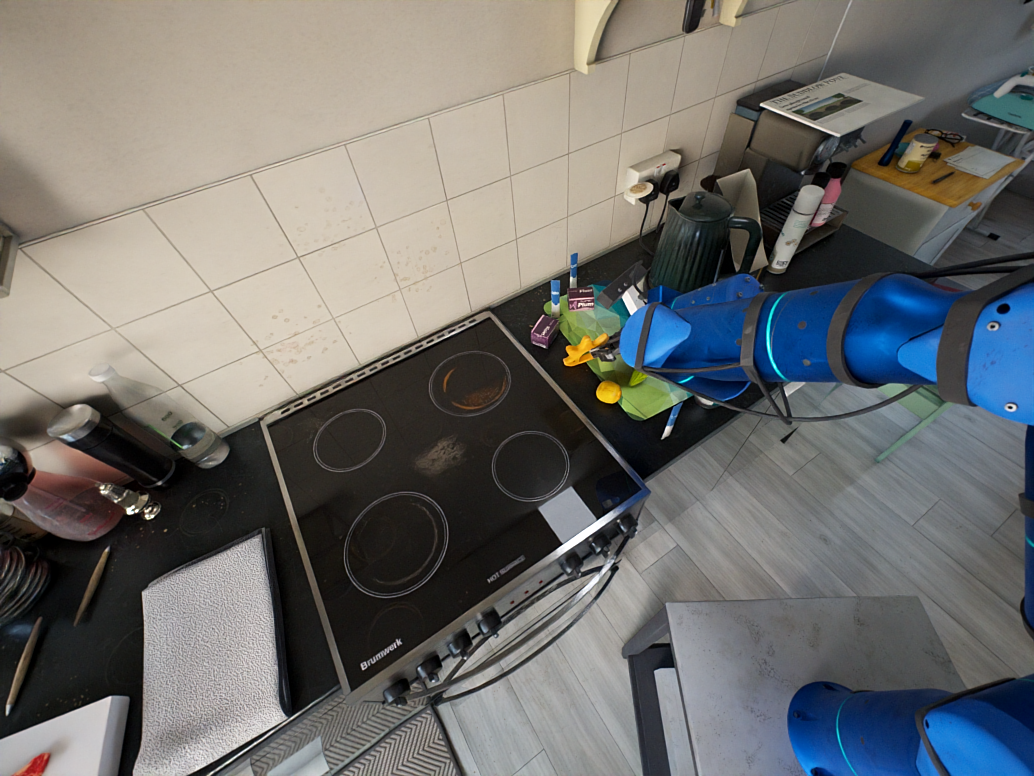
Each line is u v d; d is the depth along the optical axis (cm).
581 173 102.6
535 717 134.7
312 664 68.2
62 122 53.7
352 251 84.4
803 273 115.5
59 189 57.4
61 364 70.1
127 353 74.4
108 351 72.6
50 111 52.6
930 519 162.8
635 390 95.6
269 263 77.4
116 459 78.1
